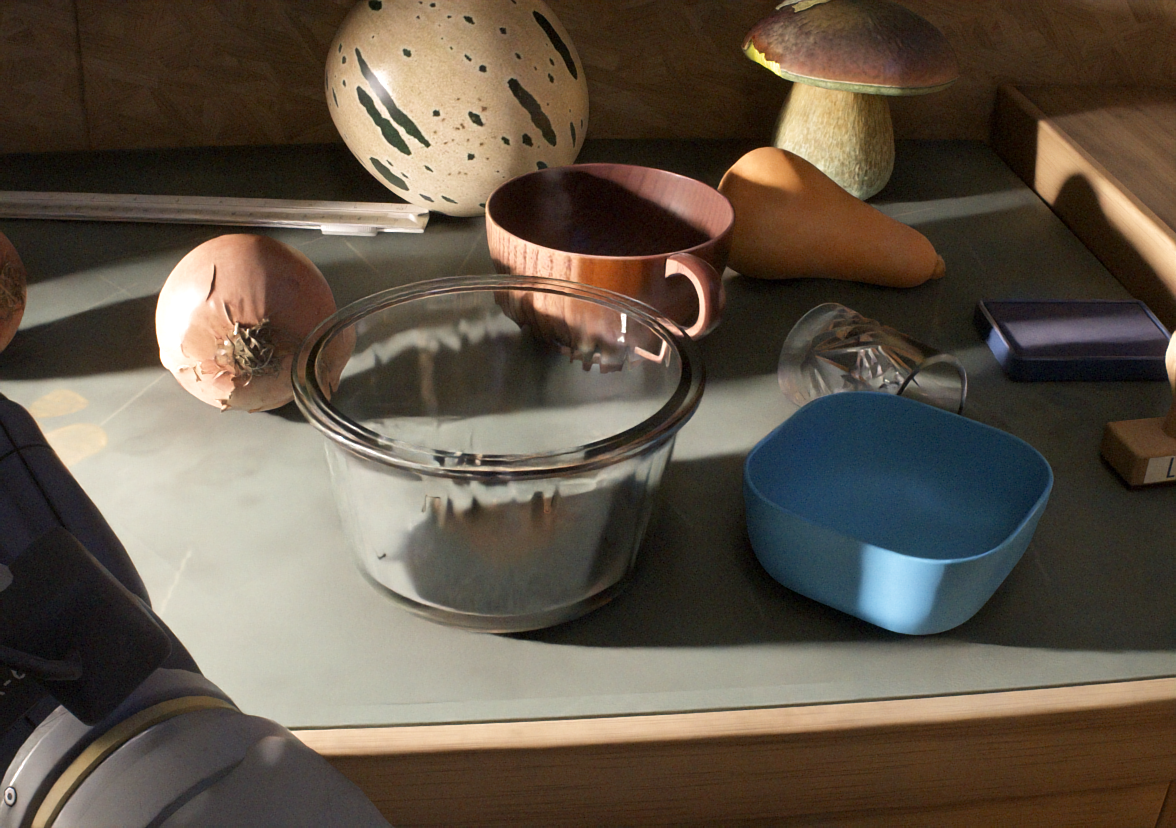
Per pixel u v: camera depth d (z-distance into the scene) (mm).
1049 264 802
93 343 688
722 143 946
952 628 523
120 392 649
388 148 777
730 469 611
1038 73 959
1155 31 952
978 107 967
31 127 903
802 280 771
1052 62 956
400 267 770
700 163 914
